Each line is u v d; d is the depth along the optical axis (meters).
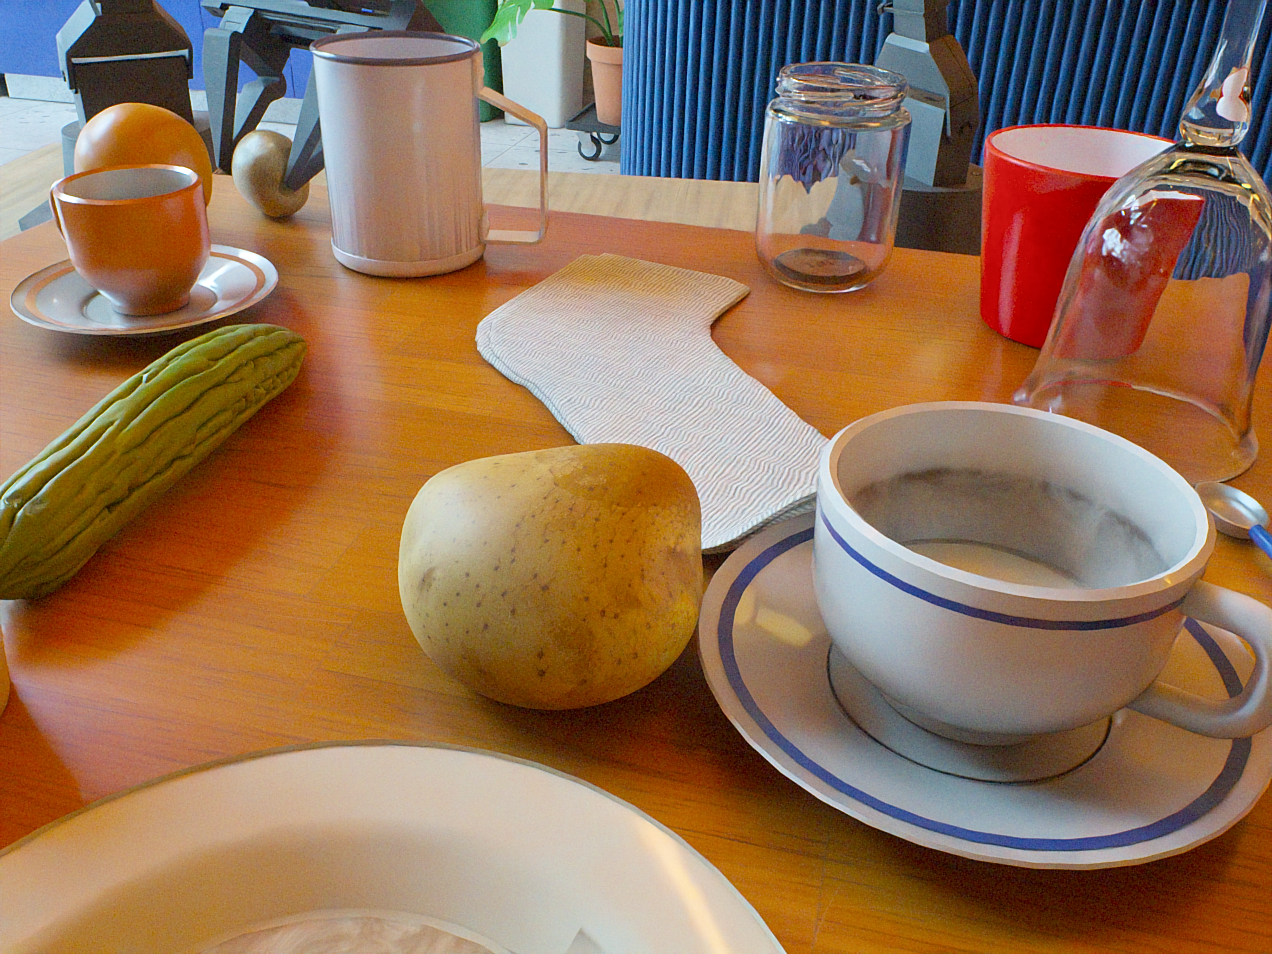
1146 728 0.289
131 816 0.242
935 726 0.288
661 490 0.292
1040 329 0.516
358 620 0.333
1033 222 0.492
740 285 0.573
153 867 0.232
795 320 0.545
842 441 0.295
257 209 0.670
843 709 0.298
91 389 0.458
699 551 0.310
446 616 0.282
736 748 0.291
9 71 4.048
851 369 0.498
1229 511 0.399
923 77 0.867
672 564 0.287
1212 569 0.370
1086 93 1.636
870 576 0.260
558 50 3.848
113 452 0.350
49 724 0.291
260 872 0.238
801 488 0.396
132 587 0.343
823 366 0.499
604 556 0.276
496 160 3.601
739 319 0.544
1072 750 0.287
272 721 0.295
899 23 0.876
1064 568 0.319
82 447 0.346
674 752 0.289
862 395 0.475
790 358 0.506
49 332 0.506
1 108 4.019
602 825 0.244
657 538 0.287
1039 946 0.242
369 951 0.230
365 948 0.230
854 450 0.303
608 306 0.538
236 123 0.660
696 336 0.510
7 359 0.480
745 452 0.417
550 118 3.974
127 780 0.275
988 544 0.329
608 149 3.764
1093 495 0.309
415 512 0.299
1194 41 1.568
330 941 0.231
